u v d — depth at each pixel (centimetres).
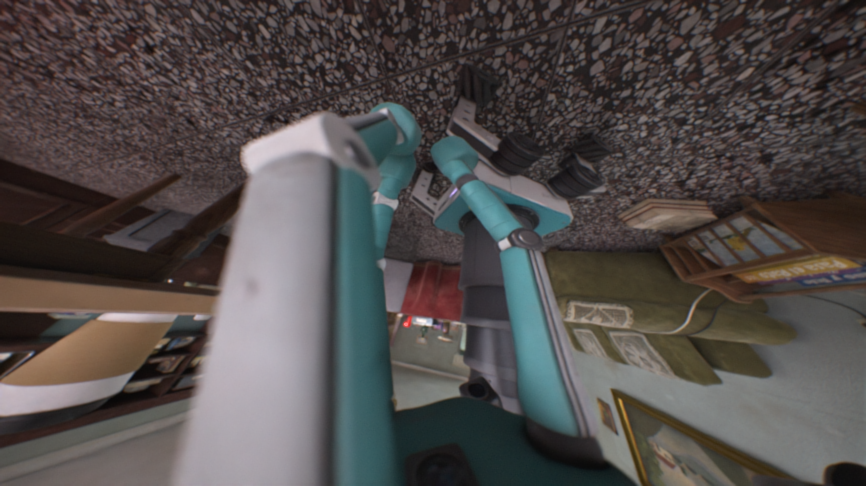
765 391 81.5
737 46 33.9
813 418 69.8
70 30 44.8
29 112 71.5
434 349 522.4
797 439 73.1
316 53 42.9
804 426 71.6
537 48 37.5
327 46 41.4
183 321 202.6
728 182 60.7
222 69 48.6
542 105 46.8
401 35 38.2
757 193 63.3
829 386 66.8
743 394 88.2
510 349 24.9
